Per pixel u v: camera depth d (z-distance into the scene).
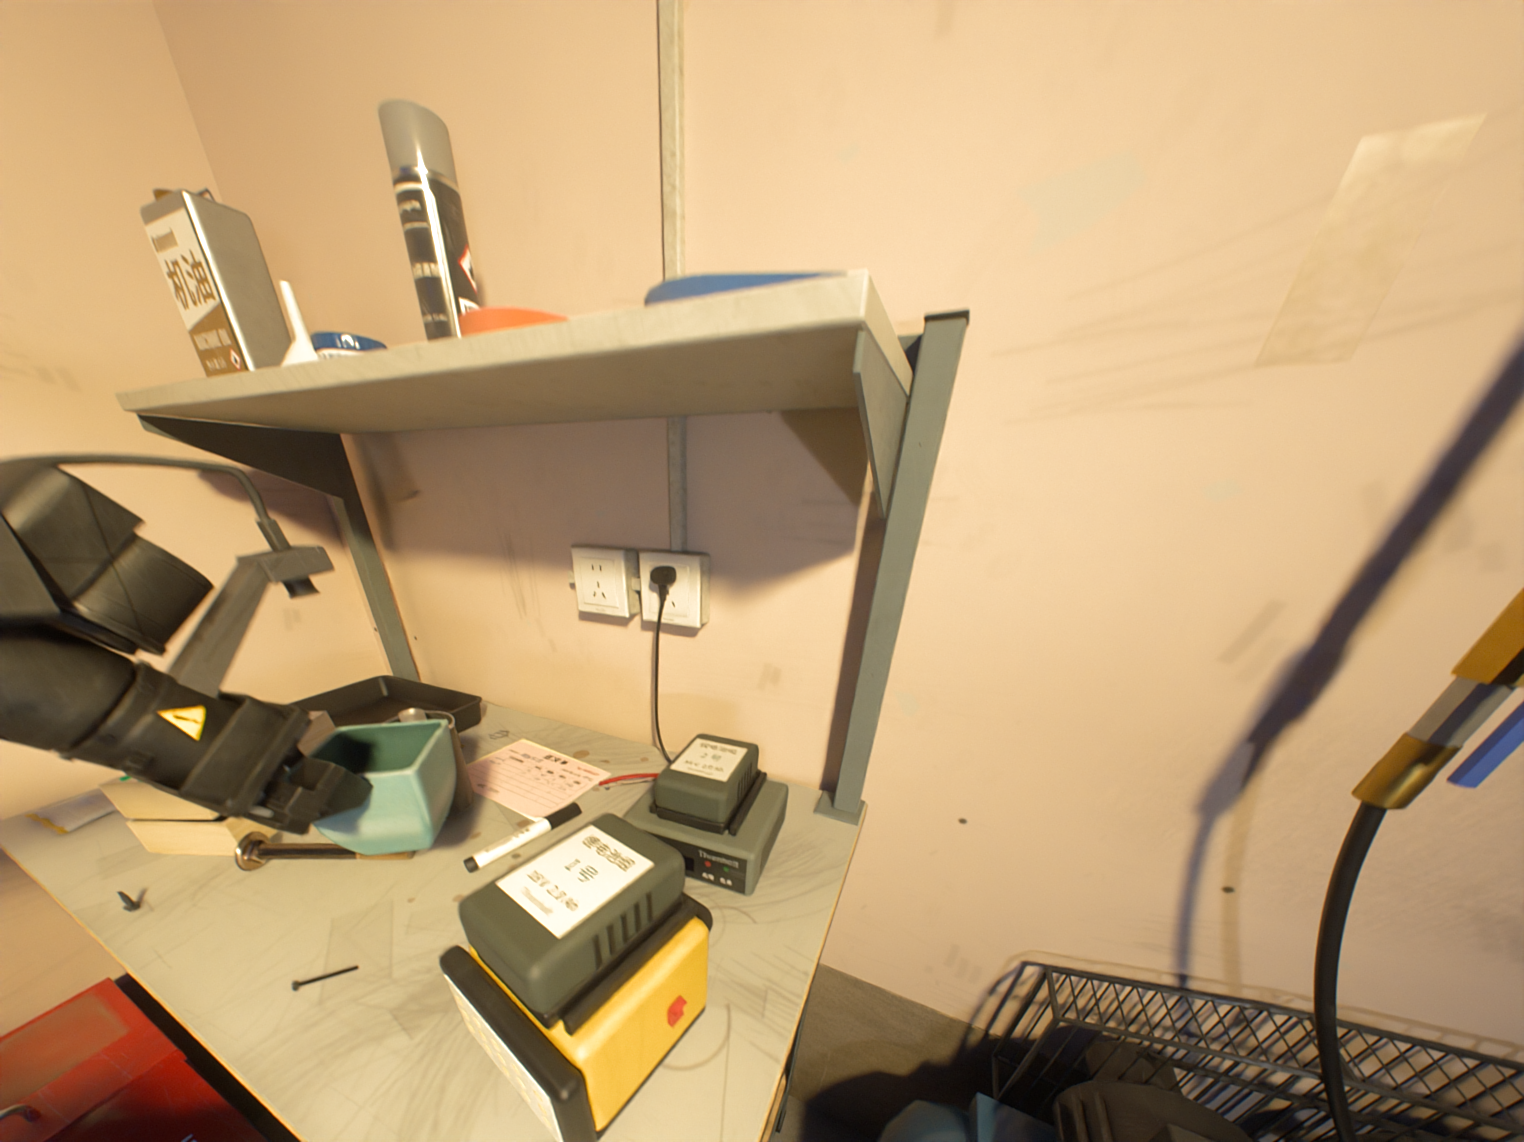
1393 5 0.258
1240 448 0.351
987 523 0.439
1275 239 0.306
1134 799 0.487
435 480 0.715
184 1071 0.636
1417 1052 0.475
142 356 0.630
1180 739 0.447
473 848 0.521
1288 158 0.291
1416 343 0.300
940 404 0.375
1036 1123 0.596
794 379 0.330
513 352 0.299
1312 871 0.447
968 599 0.473
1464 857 0.396
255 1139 0.740
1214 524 0.375
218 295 0.498
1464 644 0.346
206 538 0.724
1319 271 0.304
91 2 0.540
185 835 0.490
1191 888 0.500
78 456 0.228
